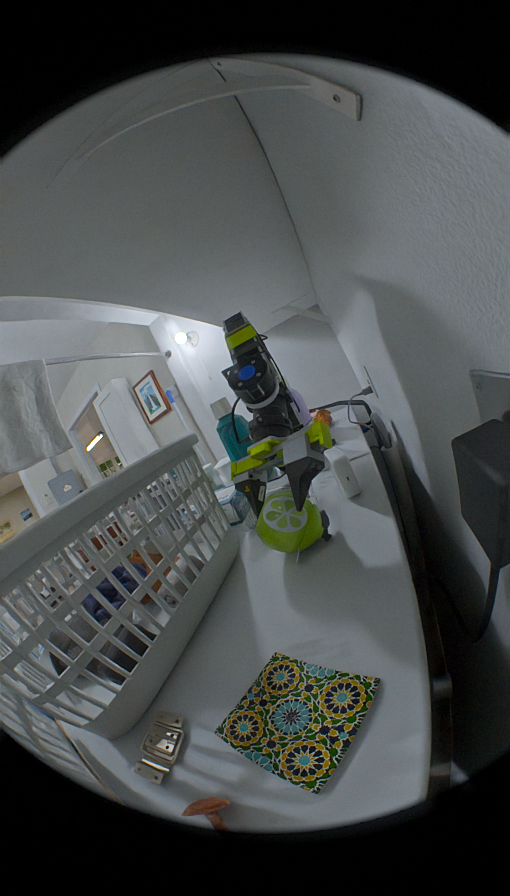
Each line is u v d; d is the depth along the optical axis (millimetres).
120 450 1617
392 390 438
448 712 241
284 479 637
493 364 90
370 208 107
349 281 306
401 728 51
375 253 160
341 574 238
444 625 473
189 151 112
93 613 236
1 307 352
